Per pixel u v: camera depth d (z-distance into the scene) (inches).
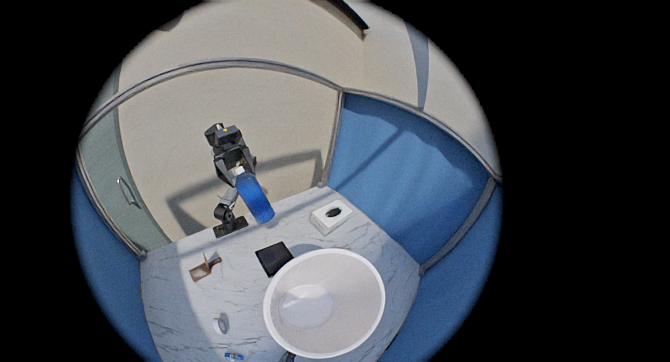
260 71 18.68
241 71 16.54
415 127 11.34
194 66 5.02
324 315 12.21
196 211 32.67
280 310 13.09
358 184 29.41
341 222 25.81
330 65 23.42
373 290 7.99
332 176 35.77
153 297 7.22
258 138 32.04
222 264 17.95
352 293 10.88
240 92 20.78
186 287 12.46
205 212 35.00
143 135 11.16
